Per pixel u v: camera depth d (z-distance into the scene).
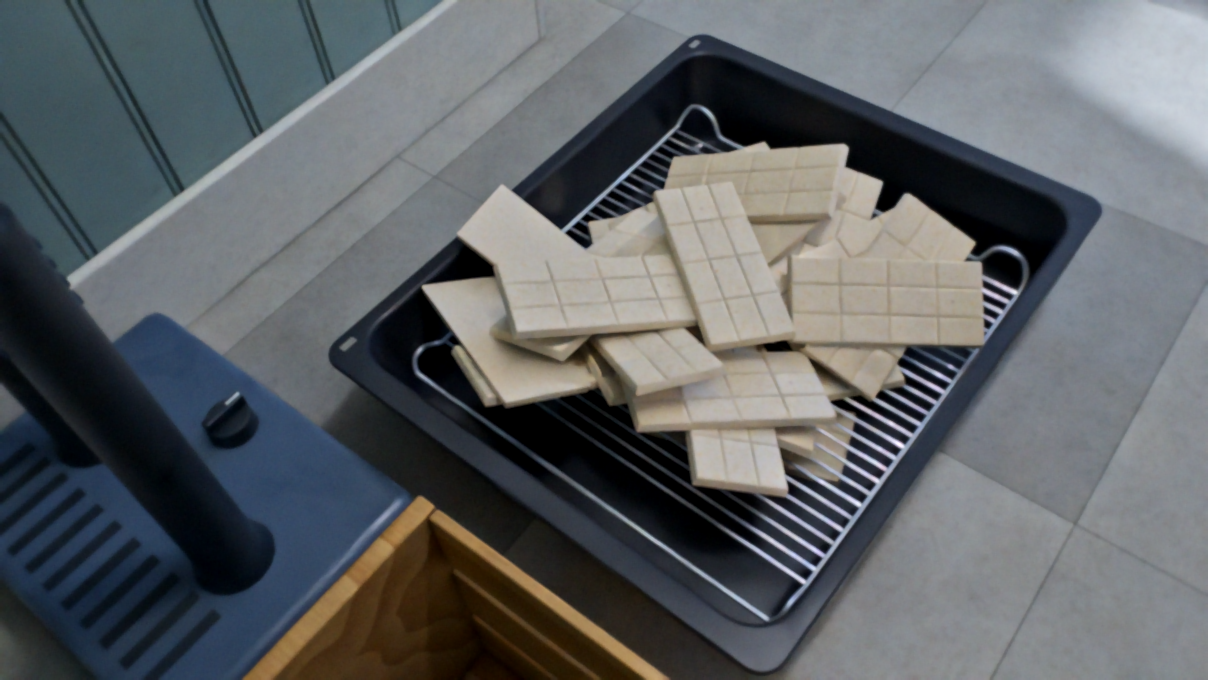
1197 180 0.868
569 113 0.977
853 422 0.737
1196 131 0.905
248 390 0.694
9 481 0.661
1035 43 0.995
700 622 0.565
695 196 0.746
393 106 0.916
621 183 0.879
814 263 0.707
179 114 0.750
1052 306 0.796
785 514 0.670
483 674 0.639
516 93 1.001
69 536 0.633
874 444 0.730
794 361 0.705
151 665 0.578
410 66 0.909
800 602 0.568
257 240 0.859
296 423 0.675
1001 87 0.958
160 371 0.709
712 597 0.668
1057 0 1.034
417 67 0.917
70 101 0.676
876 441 0.732
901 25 1.026
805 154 0.747
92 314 0.758
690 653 0.647
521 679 0.636
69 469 0.664
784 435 0.676
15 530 0.638
